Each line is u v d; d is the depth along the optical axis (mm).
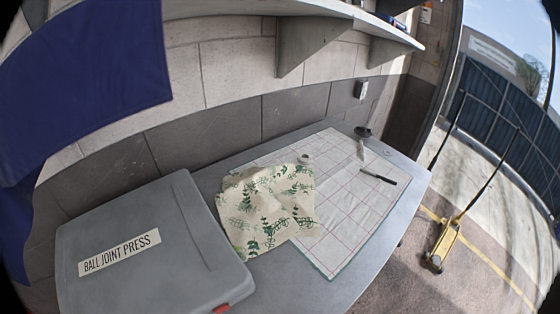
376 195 508
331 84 839
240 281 234
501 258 844
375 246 378
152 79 146
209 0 176
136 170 443
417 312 817
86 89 100
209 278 231
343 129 816
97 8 68
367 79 1048
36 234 167
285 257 363
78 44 72
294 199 466
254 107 628
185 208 329
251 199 460
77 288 124
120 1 81
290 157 636
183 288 209
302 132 773
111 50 102
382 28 366
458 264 1046
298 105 766
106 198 396
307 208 450
